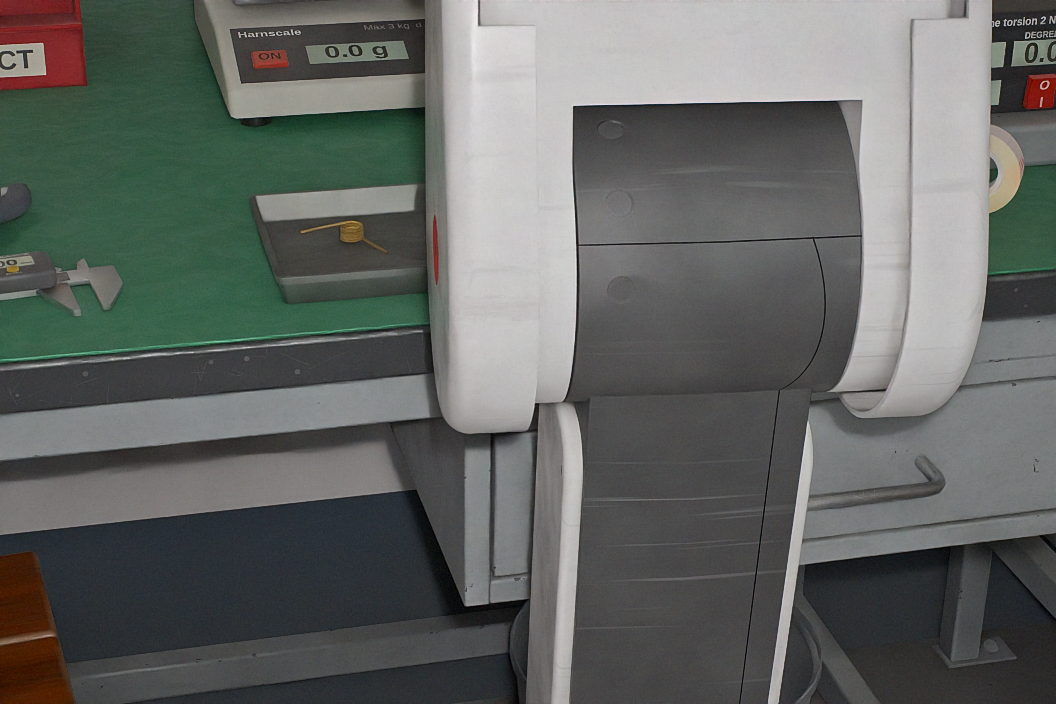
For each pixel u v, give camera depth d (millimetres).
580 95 745
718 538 851
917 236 754
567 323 760
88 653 1922
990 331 1141
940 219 754
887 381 810
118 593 1902
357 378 1020
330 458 1900
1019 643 2186
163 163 1245
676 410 809
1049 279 1106
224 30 1343
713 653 890
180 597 1922
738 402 810
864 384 812
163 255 1101
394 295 1053
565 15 735
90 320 1016
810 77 754
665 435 816
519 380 759
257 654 1898
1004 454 1189
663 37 742
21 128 1305
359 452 1905
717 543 853
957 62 746
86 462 1834
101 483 1848
